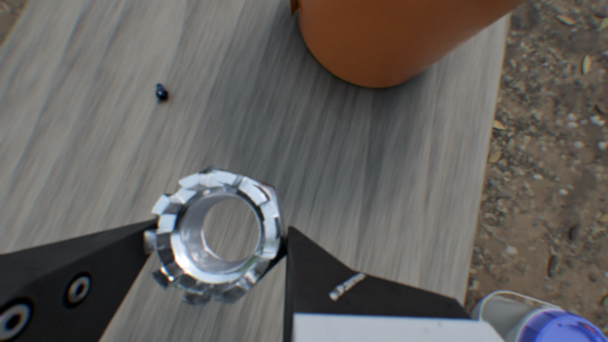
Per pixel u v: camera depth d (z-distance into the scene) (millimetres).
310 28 264
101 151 259
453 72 332
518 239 1087
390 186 296
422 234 293
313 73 305
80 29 275
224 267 99
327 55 274
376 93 312
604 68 1299
